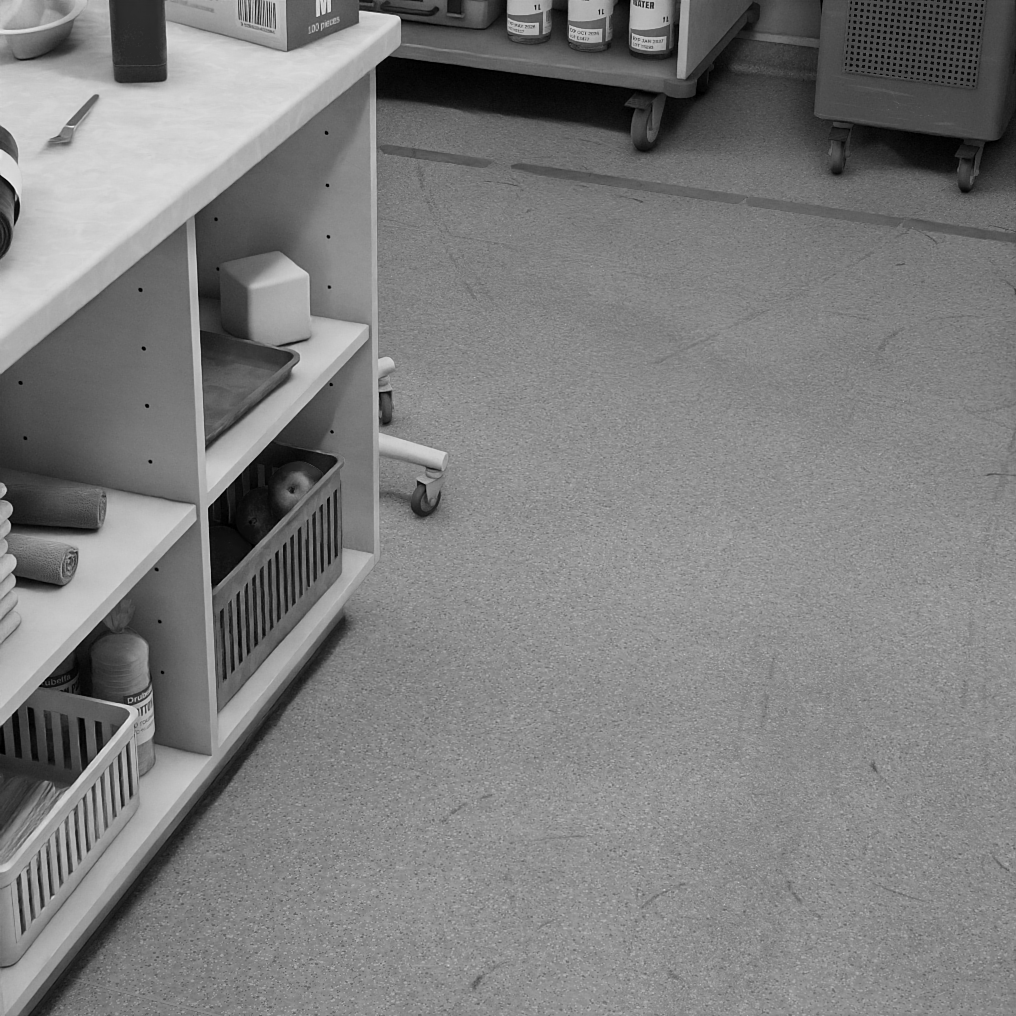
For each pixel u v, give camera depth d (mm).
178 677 2702
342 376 3023
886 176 4596
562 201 4462
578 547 3387
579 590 3288
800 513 3480
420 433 3670
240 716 2806
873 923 2693
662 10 4612
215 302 3024
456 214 4401
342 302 2976
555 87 4983
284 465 2980
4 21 2659
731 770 2937
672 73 4600
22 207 2309
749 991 2591
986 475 3588
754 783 2915
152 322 2502
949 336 3996
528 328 3994
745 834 2828
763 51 5058
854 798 2892
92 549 2502
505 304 4073
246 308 2875
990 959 2643
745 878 2757
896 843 2818
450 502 3490
